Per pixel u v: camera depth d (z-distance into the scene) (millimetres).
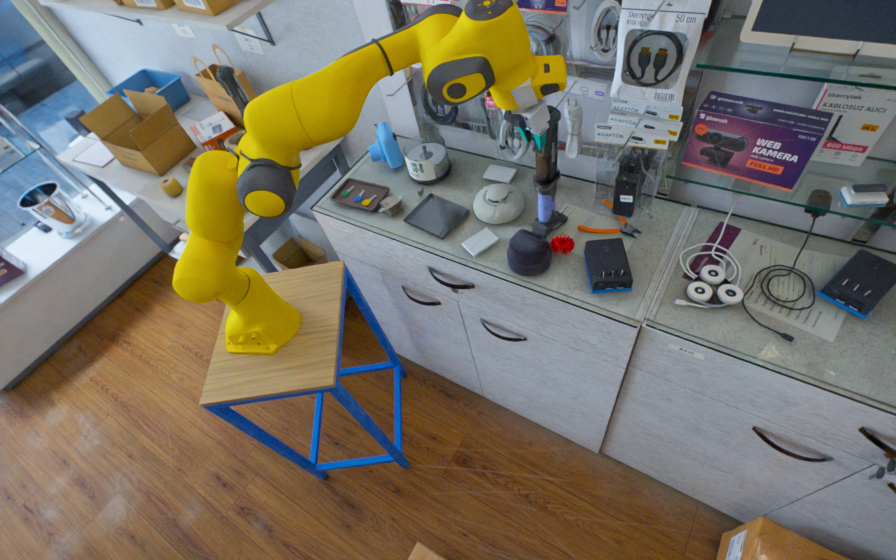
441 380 2054
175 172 1804
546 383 1465
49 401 2361
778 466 1124
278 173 795
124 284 2769
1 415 2360
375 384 2098
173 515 1892
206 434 2092
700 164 935
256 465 1962
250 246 1620
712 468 1327
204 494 1924
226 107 1861
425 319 1601
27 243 2517
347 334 2295
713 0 807
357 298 1568
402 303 1600
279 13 1482
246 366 1260
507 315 1248
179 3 1416
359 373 2020
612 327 1023
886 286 879
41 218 2356
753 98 850
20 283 2316
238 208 906
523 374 1510
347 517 1771
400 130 1578
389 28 1268
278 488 1886
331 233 1459
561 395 1476
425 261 1261
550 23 885
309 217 2628
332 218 1368
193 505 1903
